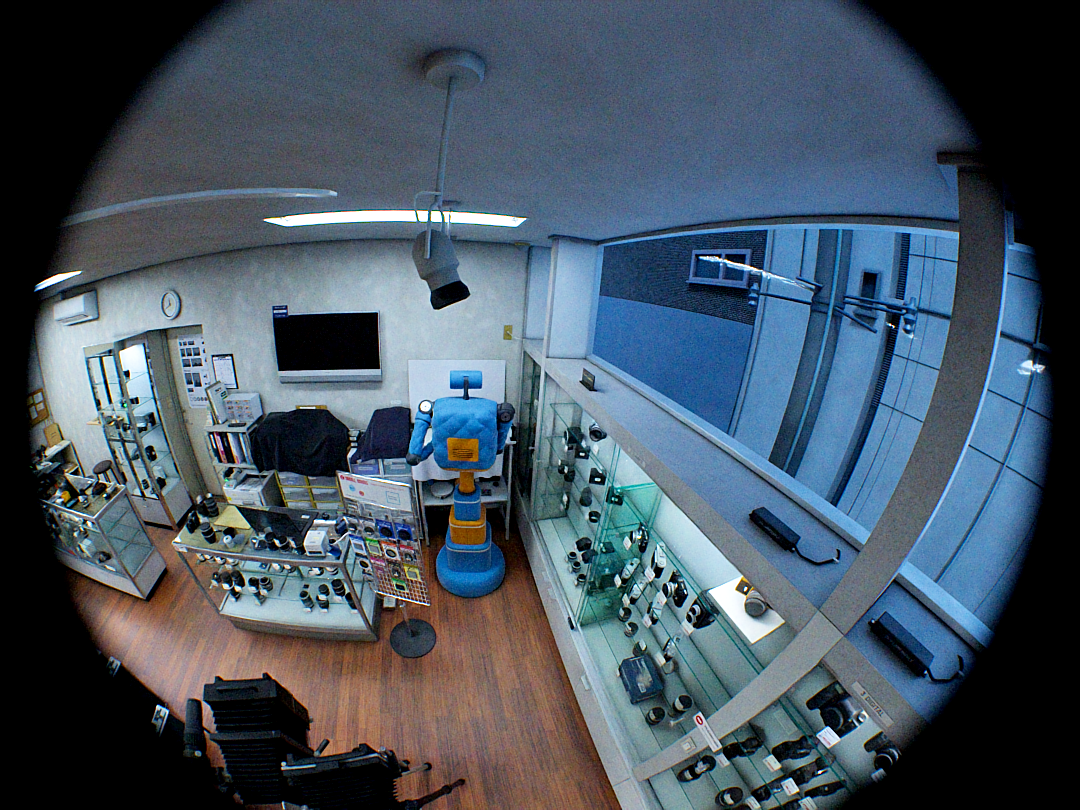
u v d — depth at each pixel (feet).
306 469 7.264
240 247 5.767
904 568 1.329
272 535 4.352
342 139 1.590
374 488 4.525
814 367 6.676
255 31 0.432
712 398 16.365
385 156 2.014
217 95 0.681
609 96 1.186
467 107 1.370
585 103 1.284
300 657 4.684
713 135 1.351
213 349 6.562
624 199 3.033
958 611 0.782
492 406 6.530
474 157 2.158
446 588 7.426
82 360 4.498
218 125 0.925
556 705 4.838
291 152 1.603
